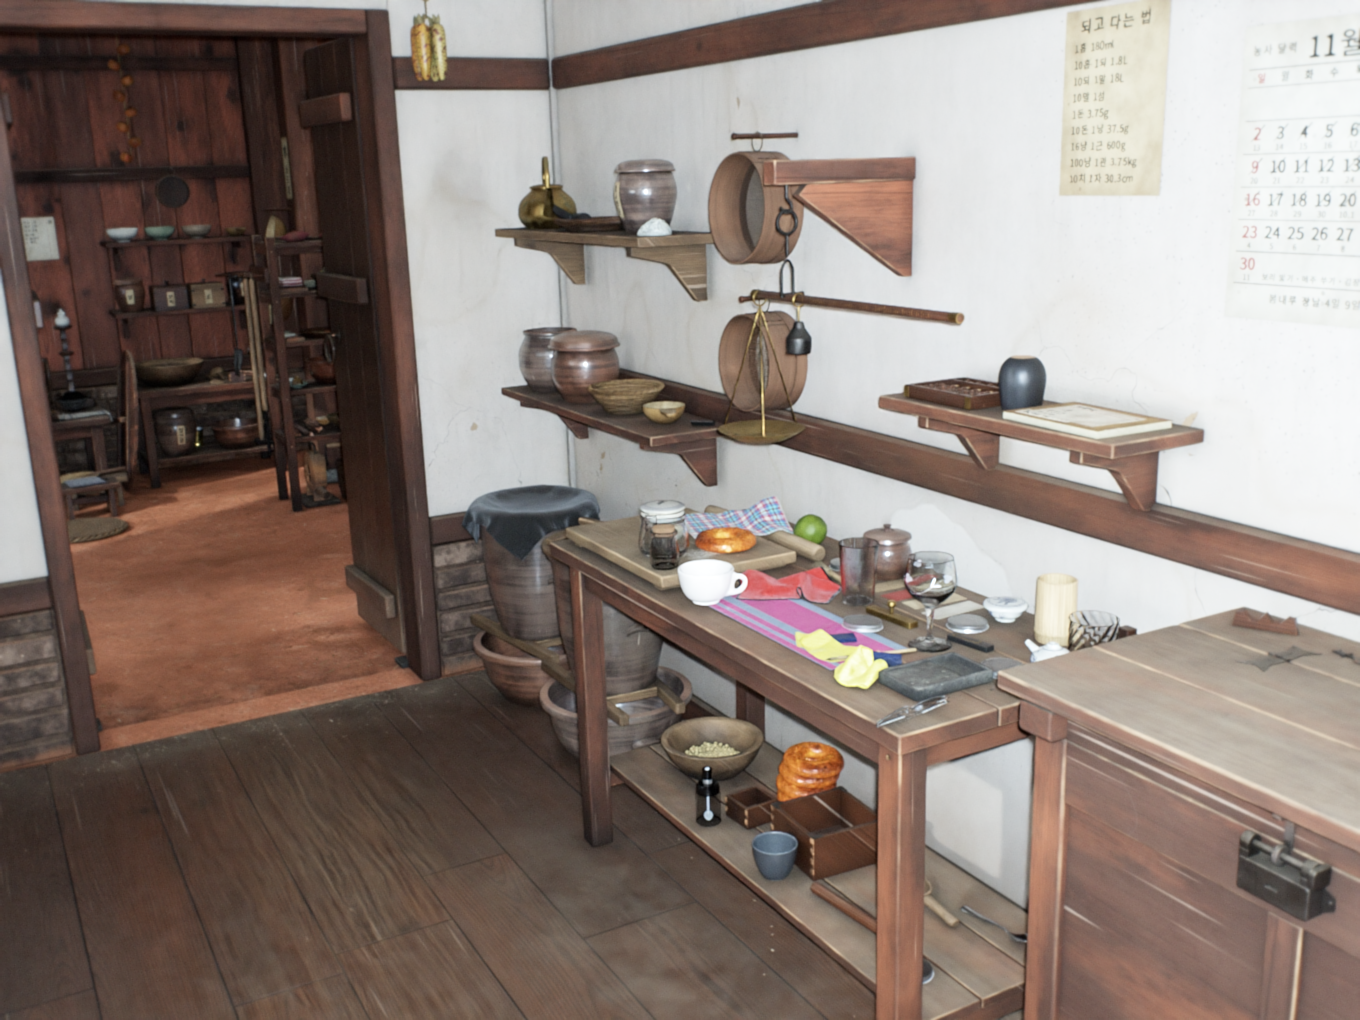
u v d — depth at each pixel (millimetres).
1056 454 2400
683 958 2691
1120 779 1671
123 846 3219
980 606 2492
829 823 2774
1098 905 1757
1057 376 2369
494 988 2611
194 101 7258
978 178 2471
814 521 2876
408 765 3615
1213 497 2110
